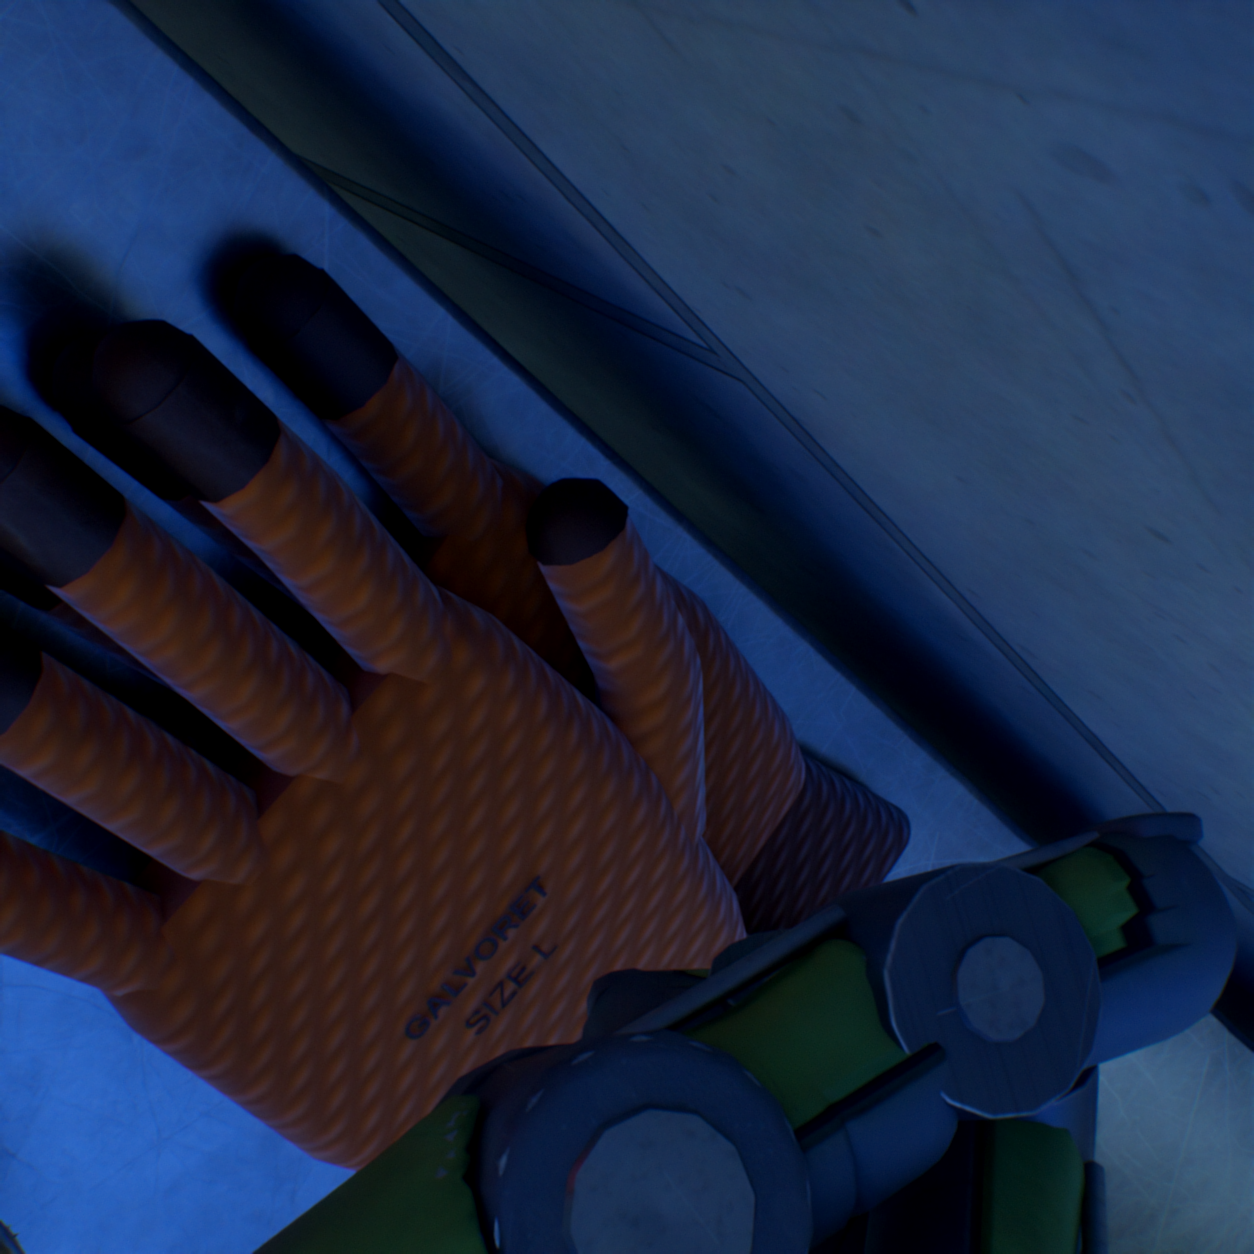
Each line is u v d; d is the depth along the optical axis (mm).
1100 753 466
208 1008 344
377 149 410
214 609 320
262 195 338
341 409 343
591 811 370
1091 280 200
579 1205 124
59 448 302
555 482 358
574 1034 391
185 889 341
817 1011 140
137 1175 401
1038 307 218
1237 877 492
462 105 321
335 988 356
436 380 370
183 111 325
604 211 319
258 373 350
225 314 342
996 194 196
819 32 191
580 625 365
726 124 236
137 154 323
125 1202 402
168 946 339
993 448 285
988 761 638
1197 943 150
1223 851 471
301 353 334
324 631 376
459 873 360
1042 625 376
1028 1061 142
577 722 364
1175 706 359
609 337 420
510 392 381
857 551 447
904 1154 138
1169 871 152
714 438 443
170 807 328
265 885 343
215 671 323
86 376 317
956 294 233
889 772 483
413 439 351
